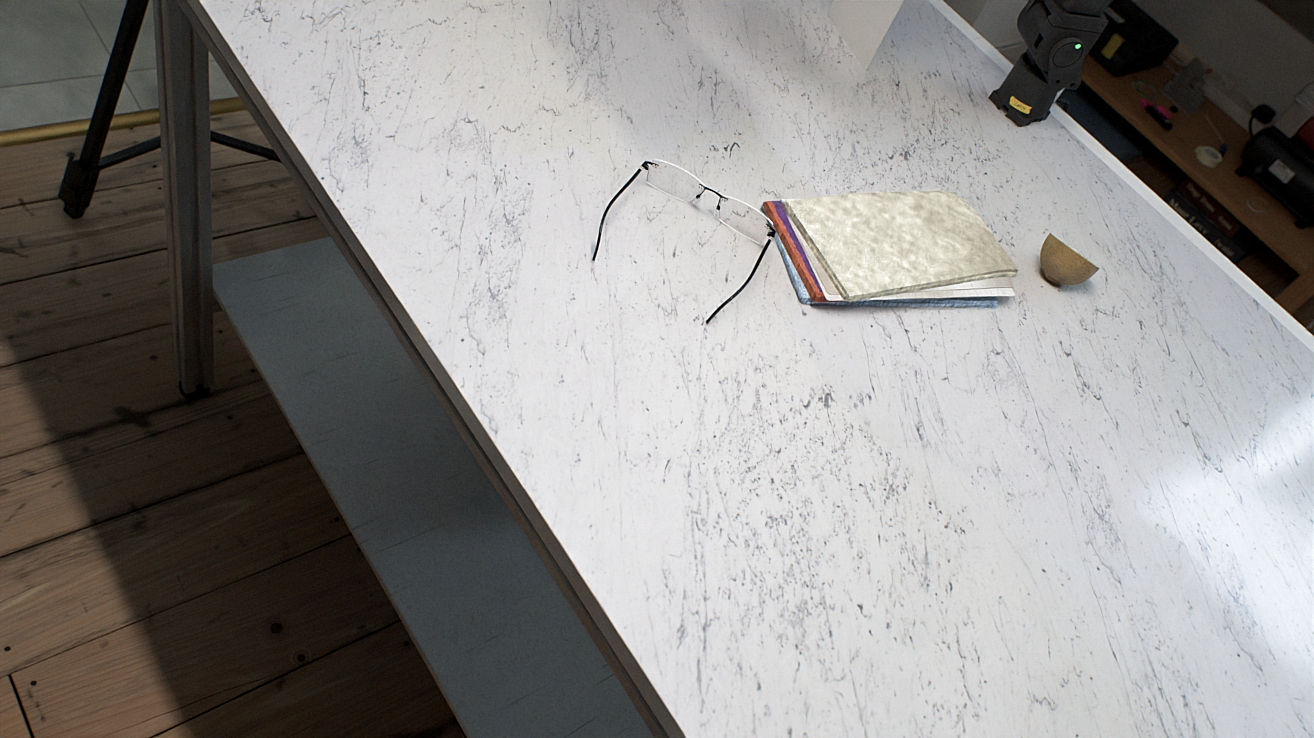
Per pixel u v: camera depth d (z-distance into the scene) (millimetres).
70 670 1270
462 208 882
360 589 1438
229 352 1603
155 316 1603
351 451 1297
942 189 1114
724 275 930
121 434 1471
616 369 825
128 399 1507
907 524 819
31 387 1474
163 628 1331
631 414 802
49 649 1277
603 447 775
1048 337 1014
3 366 1483
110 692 1268
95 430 1463
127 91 1865
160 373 1547
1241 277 1187
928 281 970
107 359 1535
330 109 907
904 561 796
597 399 801
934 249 1002
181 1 1010
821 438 846
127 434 1474
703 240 950
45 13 1920
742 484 793
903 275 964
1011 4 2359
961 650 762
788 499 798
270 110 888
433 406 1374
